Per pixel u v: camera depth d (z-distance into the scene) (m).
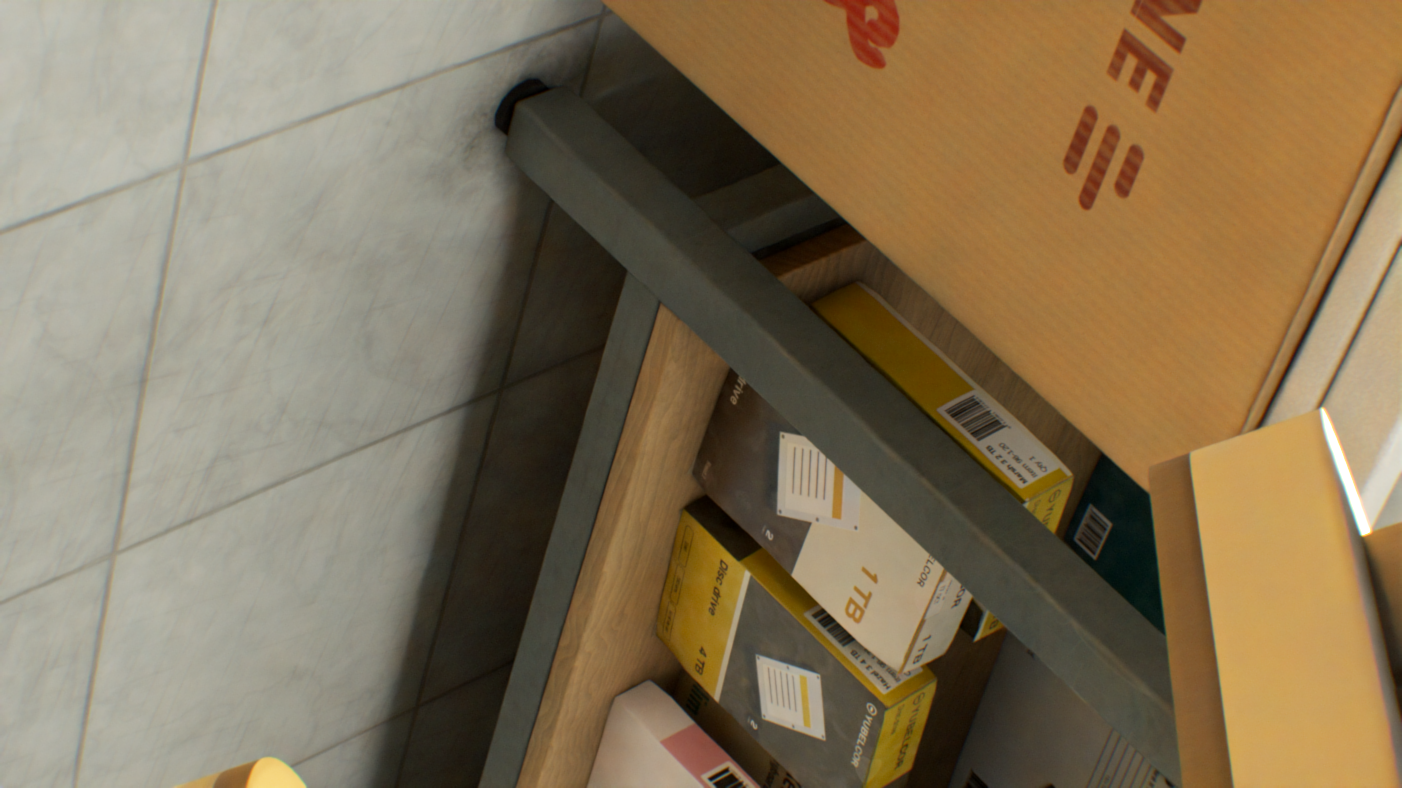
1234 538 0.131
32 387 2.078
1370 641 0.121
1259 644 0.123
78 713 2.326
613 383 2.221
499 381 2.414
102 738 2.364
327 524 2.384
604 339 2.470
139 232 2.054
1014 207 1.912
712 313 2.126
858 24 1.952
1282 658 0.122
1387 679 0.124
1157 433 1.887
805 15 1.979
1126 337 1.883
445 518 2.479
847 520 2.193
